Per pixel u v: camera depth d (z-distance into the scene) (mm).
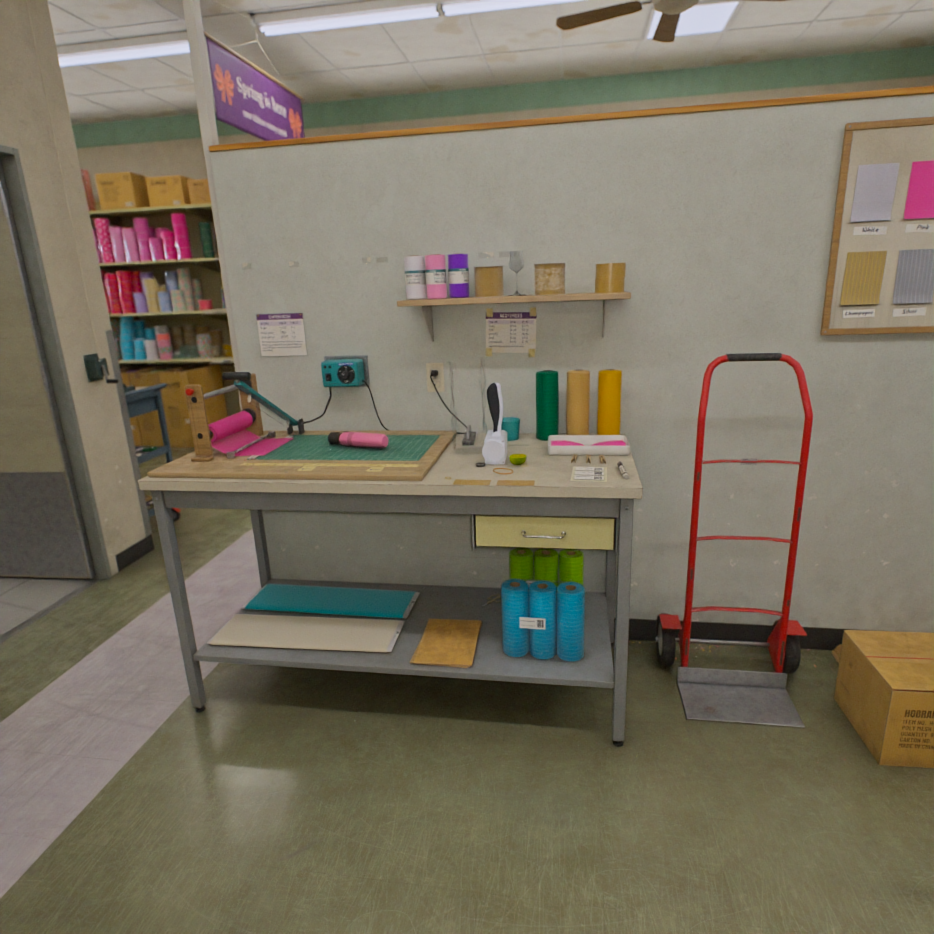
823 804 1783
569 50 4921
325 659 2156
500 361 2387
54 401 3111
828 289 2113
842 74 5272
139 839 1757
